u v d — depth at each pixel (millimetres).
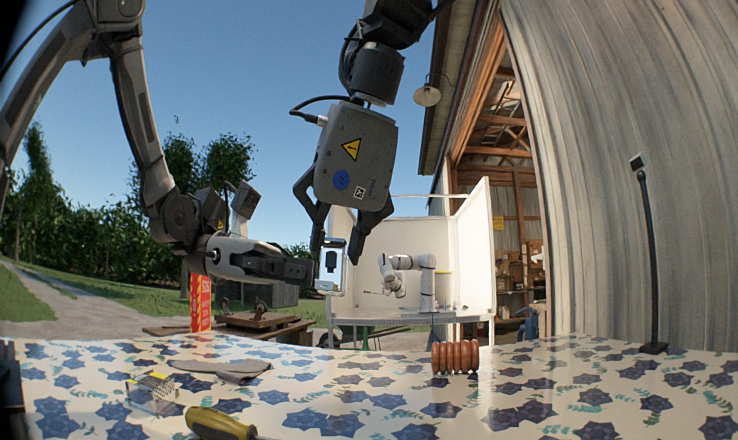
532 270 5895
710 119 230
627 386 243
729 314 180
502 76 3409
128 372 225
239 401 304
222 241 286
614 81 650
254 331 1412
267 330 1453
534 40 1220
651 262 341
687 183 369
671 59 329
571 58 907
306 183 275
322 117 257
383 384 461
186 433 176
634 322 617
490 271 2056
